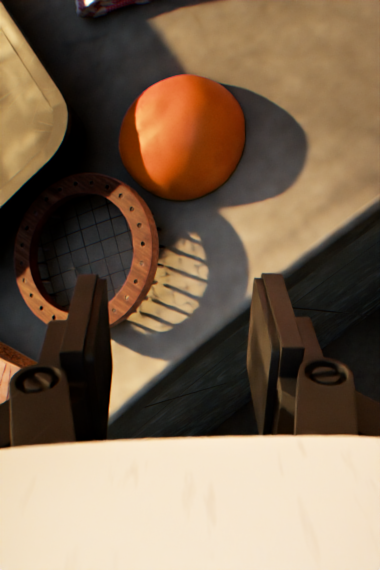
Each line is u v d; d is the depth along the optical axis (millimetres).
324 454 104
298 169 299
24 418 111
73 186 296
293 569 84
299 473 99
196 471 96
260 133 296
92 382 131
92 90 301
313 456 103
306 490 96
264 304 146
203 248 323
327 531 90
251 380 169
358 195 298
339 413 124
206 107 271
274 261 318
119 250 332
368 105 281
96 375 131
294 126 291
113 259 334
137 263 305
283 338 135
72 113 290
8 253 345
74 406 125
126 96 300
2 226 323
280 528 89
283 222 310
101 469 94
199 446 101
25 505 87
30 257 316
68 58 296
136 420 594
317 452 104
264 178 304
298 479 97
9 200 285
